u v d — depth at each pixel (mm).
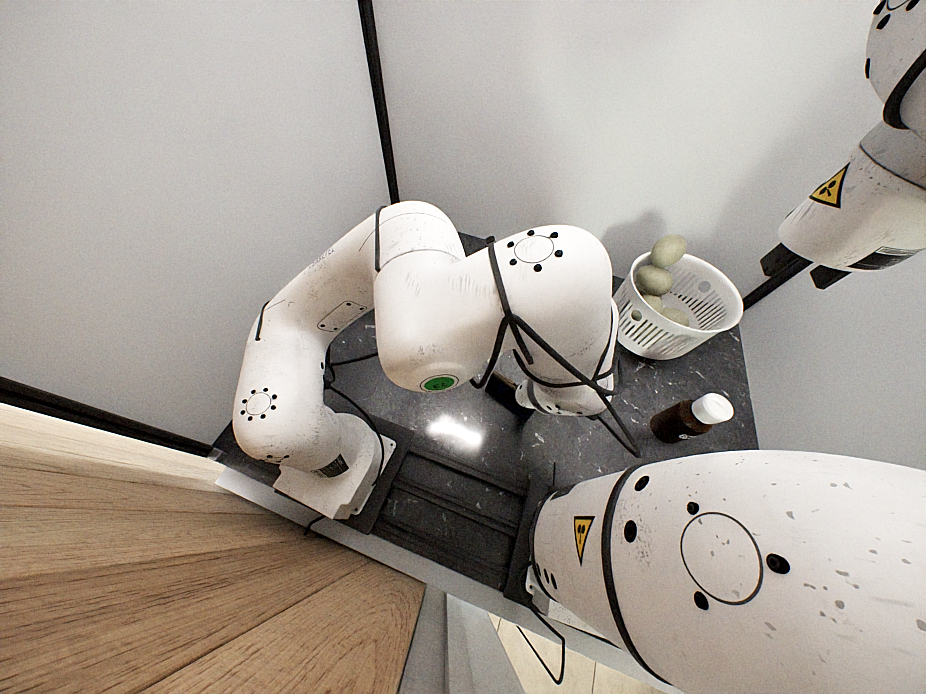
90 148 281
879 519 61
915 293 418
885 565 56
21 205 254
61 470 287
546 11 458
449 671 293
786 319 610
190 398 464
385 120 668
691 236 653
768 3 382
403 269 193
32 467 264
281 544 349
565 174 641
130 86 292
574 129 570
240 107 394
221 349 488
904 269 440
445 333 168
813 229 184
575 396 274
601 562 128
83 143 276
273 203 490
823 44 392
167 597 165
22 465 258
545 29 475
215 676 126
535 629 425
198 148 365
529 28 480
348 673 165
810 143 472
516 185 698
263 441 254
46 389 306
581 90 520
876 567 57
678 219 634
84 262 303
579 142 585
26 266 268
